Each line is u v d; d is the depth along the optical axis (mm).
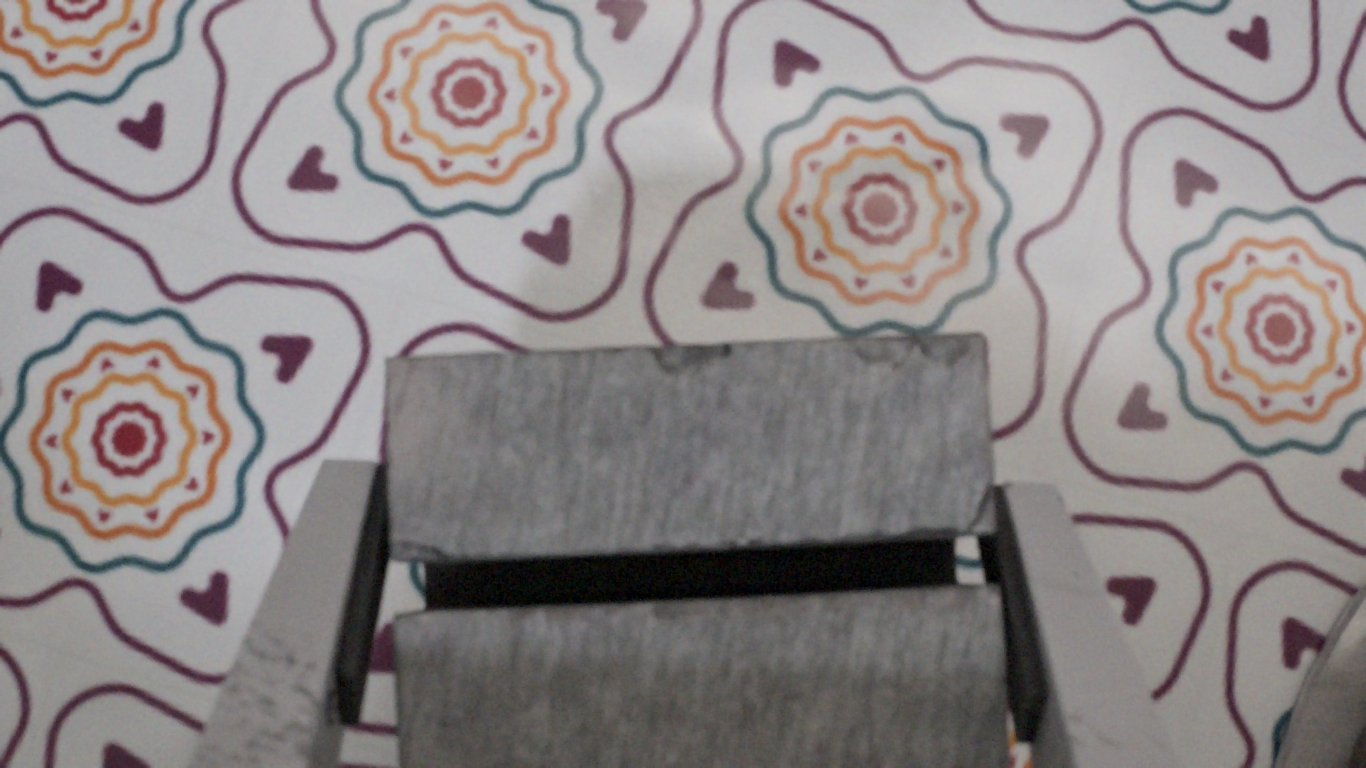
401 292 296
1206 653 292
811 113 306
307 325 295
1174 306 303
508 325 296
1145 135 308
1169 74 310
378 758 282
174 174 298
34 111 299
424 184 300
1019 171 306
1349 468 299
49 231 295
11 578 284
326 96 302
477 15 306
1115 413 299
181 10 304
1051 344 300
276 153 300
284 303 295
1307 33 313
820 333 299
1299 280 305
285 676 160
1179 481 297
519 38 306
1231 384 301
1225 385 300
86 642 283
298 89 302
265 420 291
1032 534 184
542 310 297
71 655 283
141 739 281
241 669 160
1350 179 309
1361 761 281
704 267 300
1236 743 289
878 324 299
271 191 298
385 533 184
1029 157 306
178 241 296
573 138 303
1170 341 301
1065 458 297
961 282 301
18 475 287
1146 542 295
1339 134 310
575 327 297
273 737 153
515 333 296
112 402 291
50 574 285
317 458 291
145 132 299
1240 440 299
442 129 302
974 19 310
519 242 299
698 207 302
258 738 153
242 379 292
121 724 281
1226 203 307
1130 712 161
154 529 287
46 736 280
